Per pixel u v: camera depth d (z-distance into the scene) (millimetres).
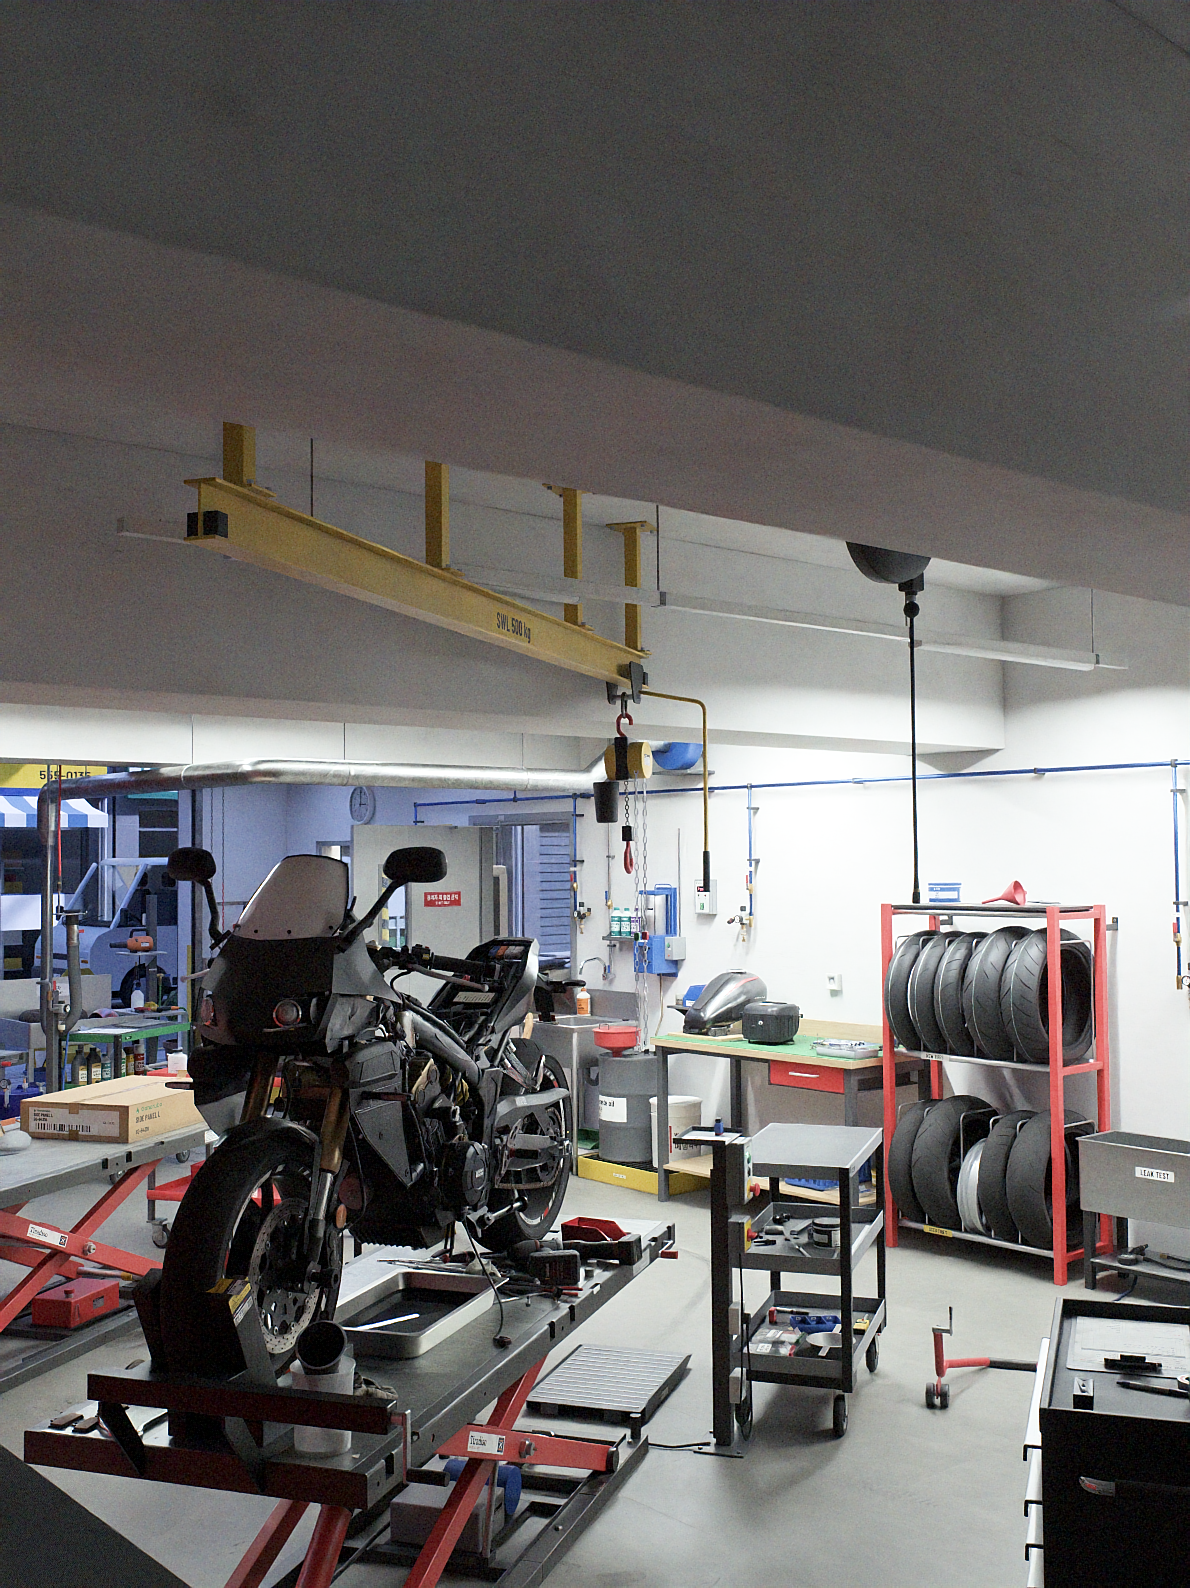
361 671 5215
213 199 1337
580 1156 9126
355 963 3371
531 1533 4304
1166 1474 2515
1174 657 6945
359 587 3715
